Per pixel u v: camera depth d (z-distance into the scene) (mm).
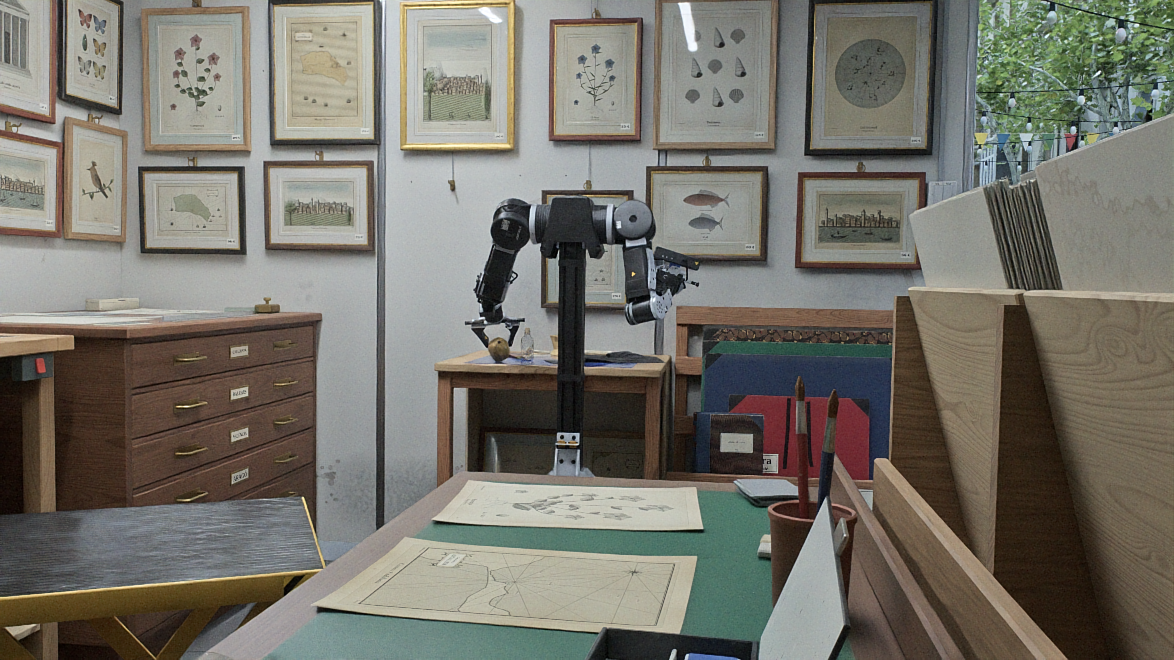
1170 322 472
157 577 1250
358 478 3450
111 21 3397
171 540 1424
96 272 3399
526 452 3291
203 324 2653
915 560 912
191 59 3424
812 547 602
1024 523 710
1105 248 556
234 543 1416
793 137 3177
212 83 3419
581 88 3239
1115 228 535
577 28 3223
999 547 713
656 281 2408
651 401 2765
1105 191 537
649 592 836
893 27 3086
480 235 3341
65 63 3163
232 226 3436
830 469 746
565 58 3236
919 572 893
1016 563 712
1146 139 473
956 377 995
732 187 3183
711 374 3121
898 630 726
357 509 3457
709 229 3205
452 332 3373
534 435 3292
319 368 3449
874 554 848
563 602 806
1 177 2907
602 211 2356
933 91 3073
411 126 3328
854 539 978
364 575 871
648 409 2768
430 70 3306
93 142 3319
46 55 3085
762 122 3163
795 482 2820
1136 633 634
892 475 1072
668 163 3239
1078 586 707
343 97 3357
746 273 3222
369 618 765
